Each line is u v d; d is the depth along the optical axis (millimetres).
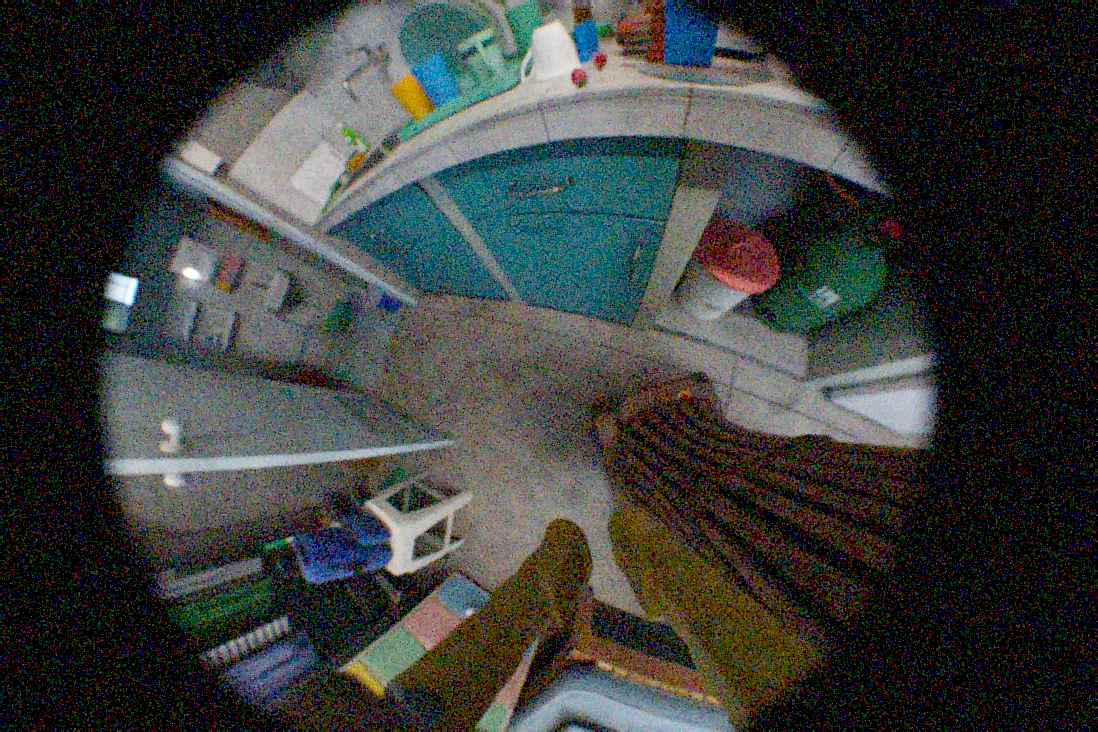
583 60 148
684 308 680
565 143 223
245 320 1081
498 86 193
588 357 870
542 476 865
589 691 268
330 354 1876
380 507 676
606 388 824
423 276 1005
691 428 413
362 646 518
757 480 156
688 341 717
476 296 1155
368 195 420
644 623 564
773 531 88
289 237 608
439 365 1176
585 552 77
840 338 314
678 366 723
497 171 313
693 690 222
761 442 219
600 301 694
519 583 59
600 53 113
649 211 288
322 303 1687
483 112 208
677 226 300
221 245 720
